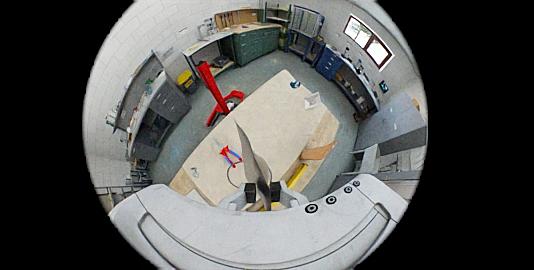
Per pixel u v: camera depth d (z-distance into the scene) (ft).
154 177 3.371
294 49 6.115
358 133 4.243
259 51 5.583
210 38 3.127
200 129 4.682
